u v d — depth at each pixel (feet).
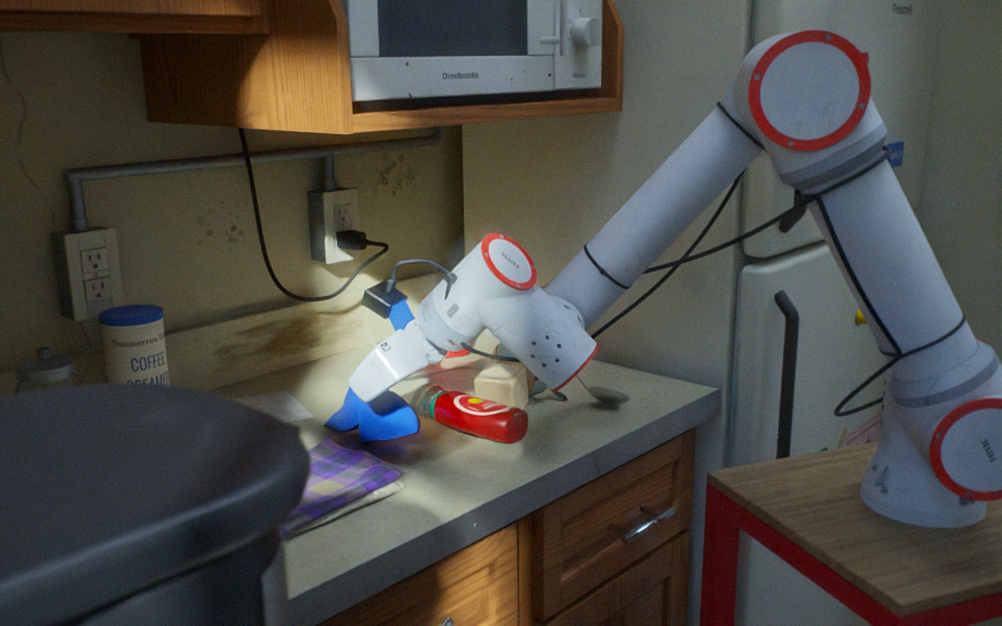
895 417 4.014
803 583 5.675
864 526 3.975
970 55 5.938
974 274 6.179
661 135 4.889
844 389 5.640
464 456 4.061
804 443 5.343
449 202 6.048
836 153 3.250
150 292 4.662
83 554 1.118
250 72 3.906
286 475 1.339
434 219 5.977
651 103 4.890
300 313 5.255
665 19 4.744
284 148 5.086
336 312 5.439
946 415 3.428
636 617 4.775
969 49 5.935
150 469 1.336
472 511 3.582
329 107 3.630
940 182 6.202
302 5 3.614
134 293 4.602
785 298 4.750
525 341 3.765
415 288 5.859
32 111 4.122
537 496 3.864
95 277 4.310
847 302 5.457
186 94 4.241
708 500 4.531
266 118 3.898
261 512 1.285
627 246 3.953
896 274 3.363
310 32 3.615
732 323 4.882
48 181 4.220
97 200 4.394
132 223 4.536
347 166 5.412
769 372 4.871
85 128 4.300
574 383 4.949
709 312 4.913
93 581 1.117
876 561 3.700
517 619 4.024
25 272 4.213
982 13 5.849
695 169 3.840
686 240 4.917
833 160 3.259
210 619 1.288
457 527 3.535
